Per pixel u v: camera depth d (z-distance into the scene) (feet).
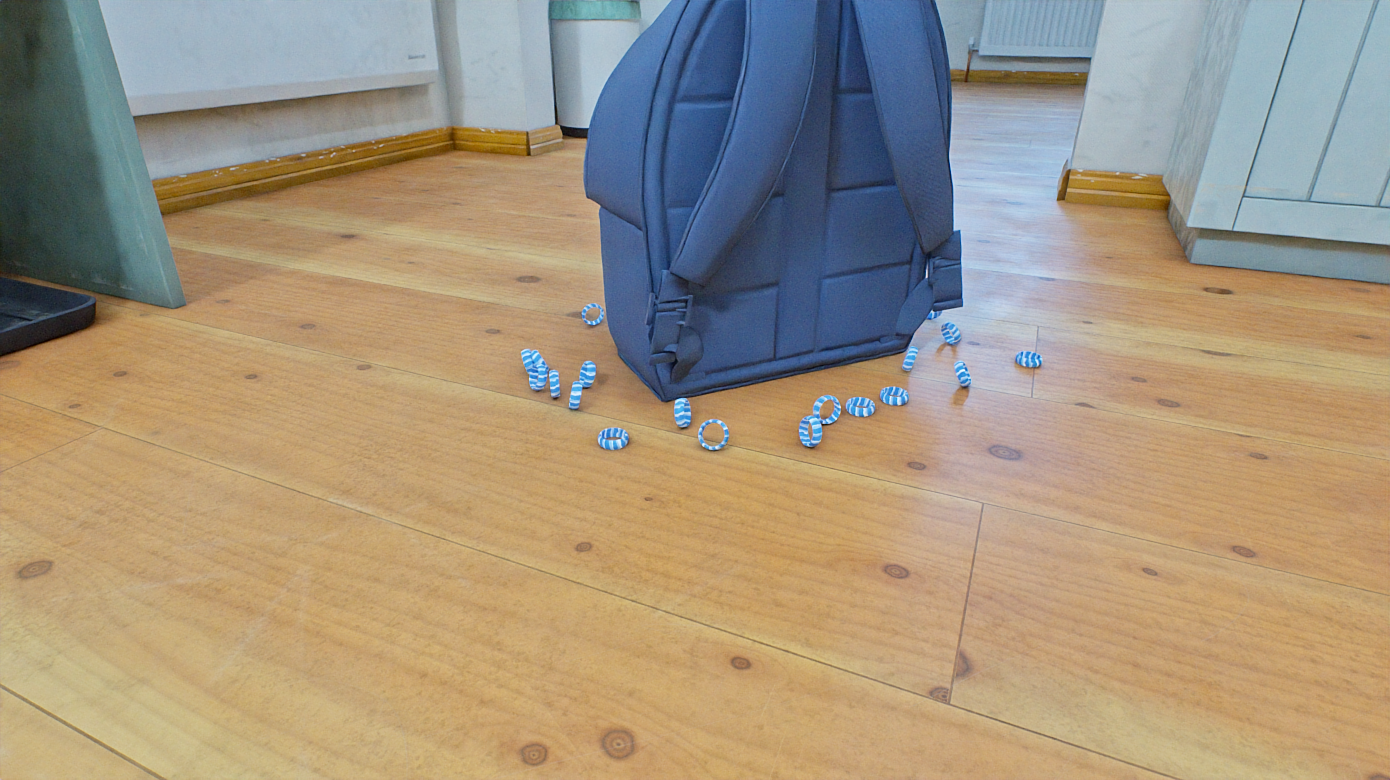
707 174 2.009
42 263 3.227
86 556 1.616
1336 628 1.427
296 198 4.739
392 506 1.780
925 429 2.109
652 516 1.744
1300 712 1.255
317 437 2.069
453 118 6.348
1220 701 1.275
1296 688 1.300
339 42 4.946
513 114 6.093
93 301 2.785
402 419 2.161
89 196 2.902
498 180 5.249
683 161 1.965
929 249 2.348
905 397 2.232
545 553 1.625
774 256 2.197
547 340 2.682
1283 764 1.168
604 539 1.668
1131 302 3.034
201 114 4.488
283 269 3.426
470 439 2.060
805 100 1.914
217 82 4.271
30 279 3.298
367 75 5.194
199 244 3.797
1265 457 1.976
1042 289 3.177
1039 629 1.424
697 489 1.843
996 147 6.536
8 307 2.946
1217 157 3.240
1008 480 1.879
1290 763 1.170
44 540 1.665
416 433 2.089
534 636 1.409
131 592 1.516
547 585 1.534
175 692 1.292
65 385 2.359
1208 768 1.162
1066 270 3.411
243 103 4.472
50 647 1.384
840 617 1.453
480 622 1.441
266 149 4.904
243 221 4.216
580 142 6.791
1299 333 2.740
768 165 1.923
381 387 2.346
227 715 1.250
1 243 3.304
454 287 3.201
